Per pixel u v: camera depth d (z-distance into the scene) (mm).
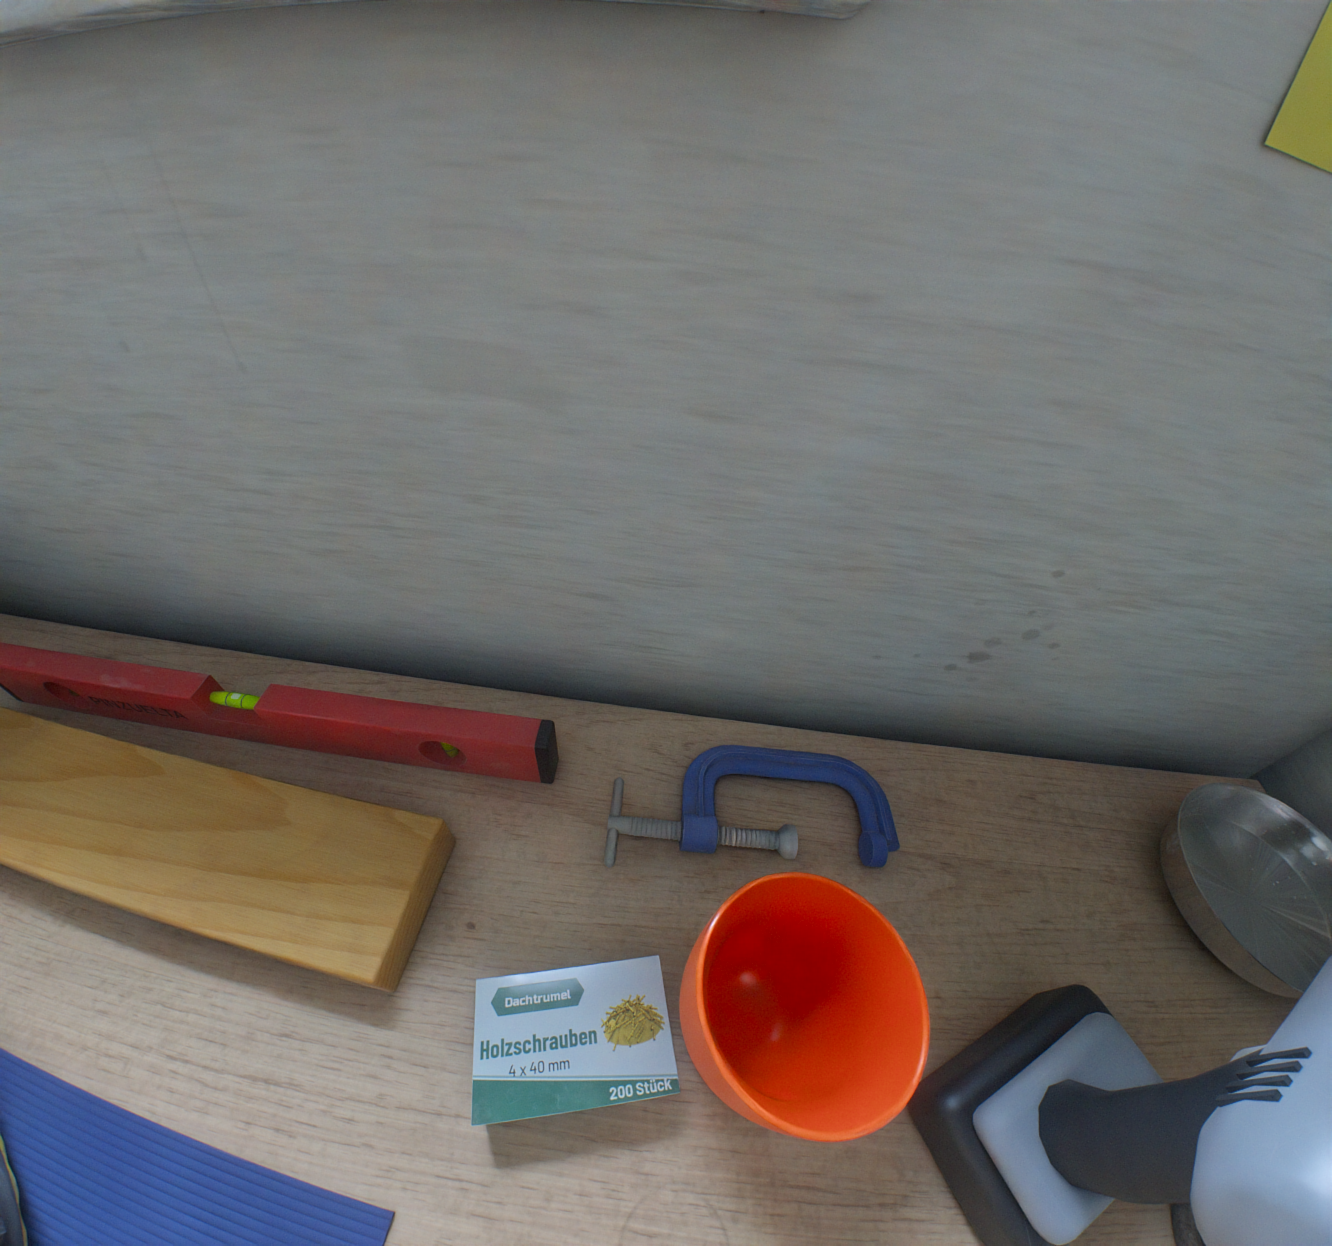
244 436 284
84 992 249
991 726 398
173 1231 188
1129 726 378
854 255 191
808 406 237
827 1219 211
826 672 374
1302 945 282
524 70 162
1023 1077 206
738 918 215
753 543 298
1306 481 223
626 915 302
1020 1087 201
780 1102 179
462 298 220
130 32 157
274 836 283
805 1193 218
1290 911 298
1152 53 134
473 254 207
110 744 313
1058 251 179
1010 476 247
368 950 248
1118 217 168
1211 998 274
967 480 252
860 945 209
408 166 186
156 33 158
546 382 244
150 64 165
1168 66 136
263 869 270
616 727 392
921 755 389
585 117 170
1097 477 241
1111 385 210
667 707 431
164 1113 220
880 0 139
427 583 356
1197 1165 104
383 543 333
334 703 331
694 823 316
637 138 173
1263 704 341
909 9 139
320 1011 257
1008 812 358
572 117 171
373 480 297
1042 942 298
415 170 187
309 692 336
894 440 243
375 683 407
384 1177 214
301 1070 239
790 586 318
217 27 157
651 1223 209
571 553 320
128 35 158
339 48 161
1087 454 233
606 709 403
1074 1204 170
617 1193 216
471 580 349
